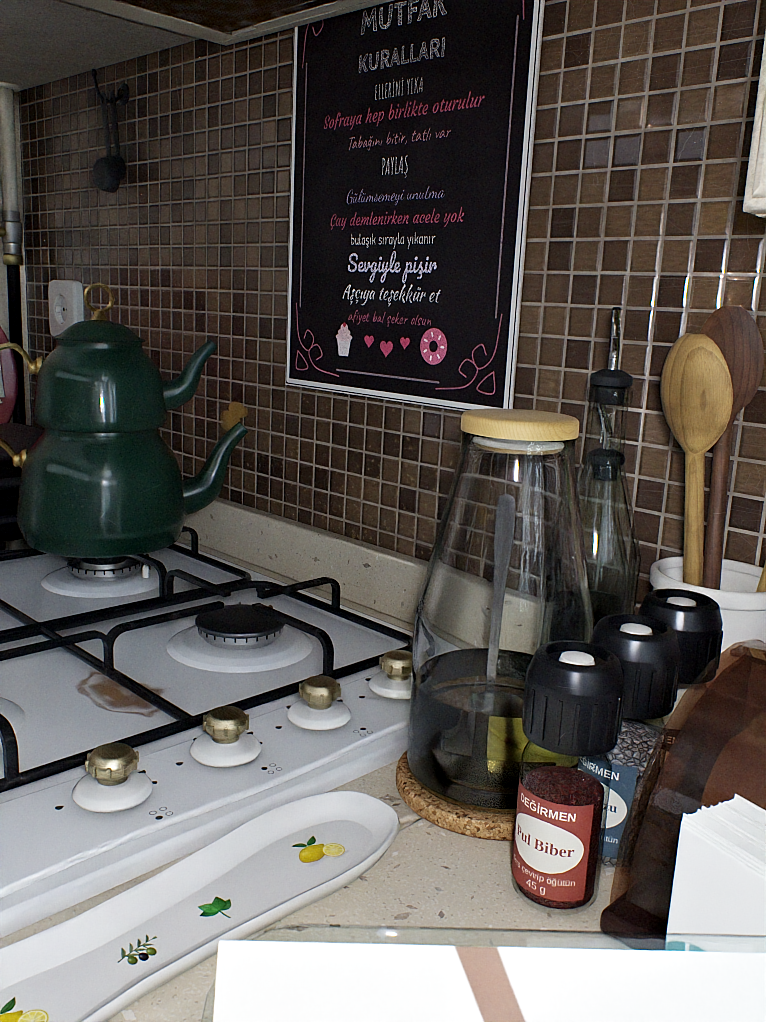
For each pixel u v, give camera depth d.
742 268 0.622
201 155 1.038
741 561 0.648
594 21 0.677
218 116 1.007
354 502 0.928
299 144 0.912
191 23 0.888
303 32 0.888
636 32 0.655
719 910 0.297
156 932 0.425
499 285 0.760
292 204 0.930
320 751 0.583
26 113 1.322
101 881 0.457
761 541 0.636
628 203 0.676
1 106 1.292
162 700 0.643
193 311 1.087
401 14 0.799
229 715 0.560
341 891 0.468
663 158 0.652
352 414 0.914
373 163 0.844
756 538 0.639
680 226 0.650
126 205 1.163
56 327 1.310
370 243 0.859
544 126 0.718
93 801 0.497
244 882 0.464
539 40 0.706
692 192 0.641
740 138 0.613
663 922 0.432
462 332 0.794
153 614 0.847
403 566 0.861
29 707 0.647
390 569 0.874
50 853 0.465
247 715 0.571
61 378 0.844
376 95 0.831
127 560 0.944
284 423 0.992
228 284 1.032
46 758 0.578
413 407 0.854
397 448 0.876
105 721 0.632
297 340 0.951
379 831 0.513
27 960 0.399
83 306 1.274
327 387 0.927
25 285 1.392
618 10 0.663
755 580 0.611
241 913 0.441
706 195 0.634
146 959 0.407
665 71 0.644
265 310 0.991
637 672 0.464
